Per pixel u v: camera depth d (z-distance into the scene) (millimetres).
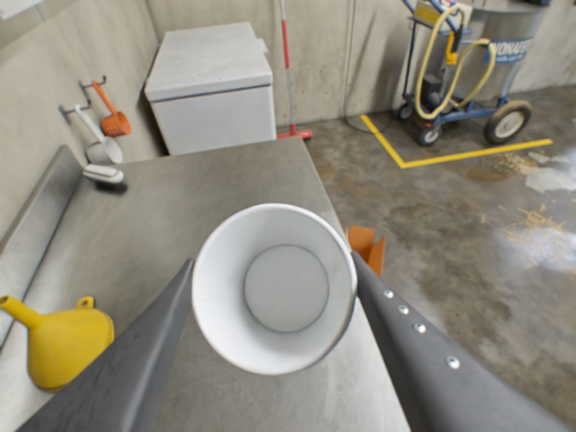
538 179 1964
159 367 88
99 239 610
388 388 390
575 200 1810
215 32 1824
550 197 1841
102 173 704
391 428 359
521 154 2165
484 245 1619
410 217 1798
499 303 1383
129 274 544
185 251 574
